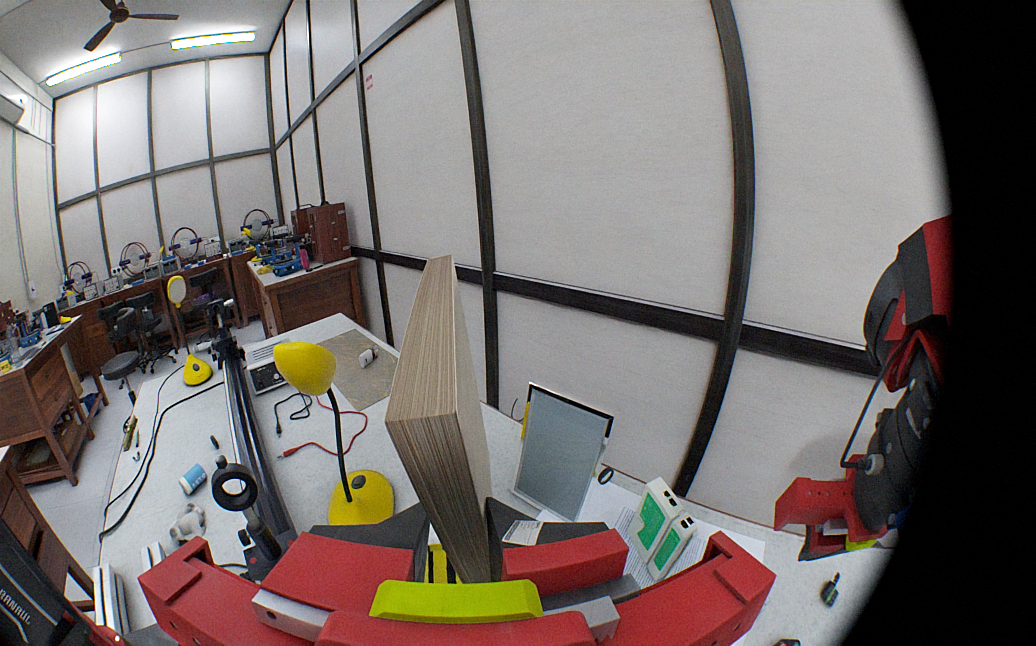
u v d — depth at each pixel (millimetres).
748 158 467
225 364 790
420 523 96
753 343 516
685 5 489
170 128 3254
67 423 1193
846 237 232
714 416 625
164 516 349
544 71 945
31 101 1281
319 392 322
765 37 323
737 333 560
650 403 847
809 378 348
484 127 1225
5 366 624
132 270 3125
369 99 1895
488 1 1030
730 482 561
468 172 1362
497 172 1232
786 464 378
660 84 643
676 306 742
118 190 2865
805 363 366
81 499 873
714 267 624
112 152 2715
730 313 577
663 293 777
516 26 973
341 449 381
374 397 727
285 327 2077
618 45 708
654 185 743
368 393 745
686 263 700
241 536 233
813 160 300
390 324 2268
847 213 221
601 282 958
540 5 868
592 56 789
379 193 2025
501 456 505
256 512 331
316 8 2326
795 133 333
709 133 562
